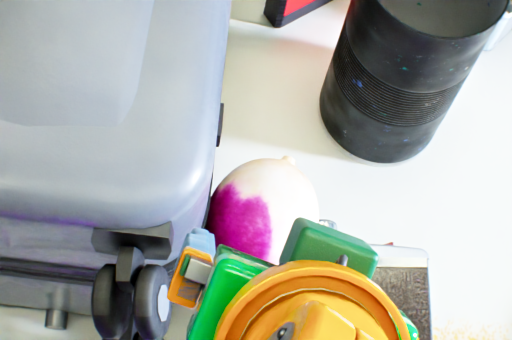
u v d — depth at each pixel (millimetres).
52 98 600
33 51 609
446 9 793
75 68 608
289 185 693
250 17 894
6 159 586
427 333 740
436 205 840
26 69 604
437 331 798
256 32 888
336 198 834
